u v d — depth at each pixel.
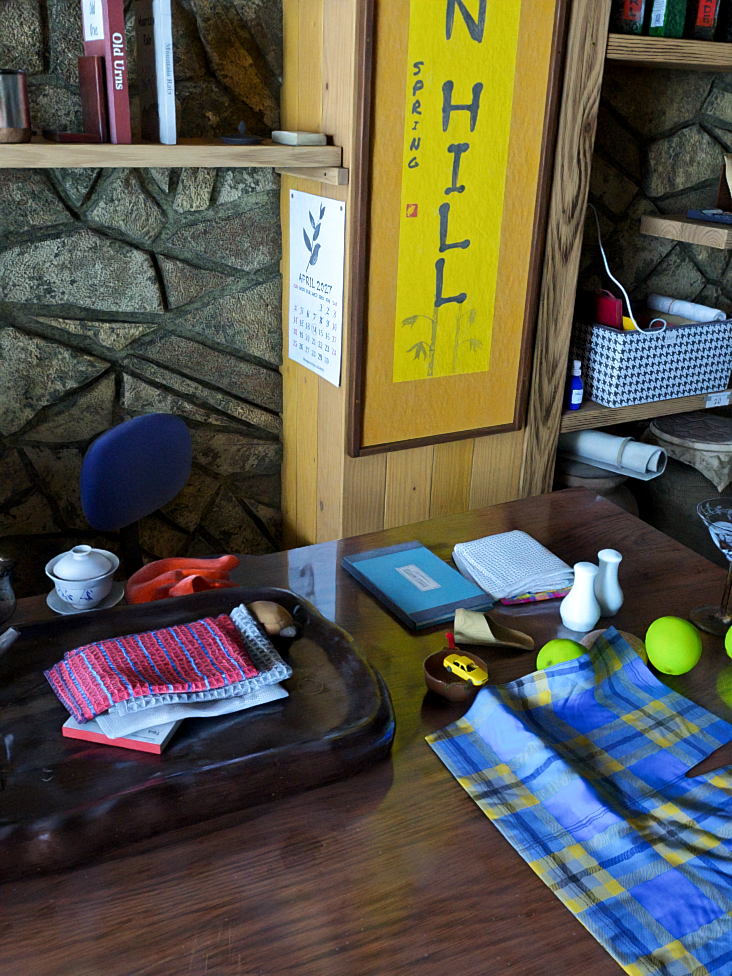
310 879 0.829
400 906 0.805
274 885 0.821
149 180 1.797
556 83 1.769
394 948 0.765
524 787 0.945
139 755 0.908
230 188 1.868
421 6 1.598
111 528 1.805
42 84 1.640
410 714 1.055
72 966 0.739
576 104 1.828
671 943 0.776
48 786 0.863
